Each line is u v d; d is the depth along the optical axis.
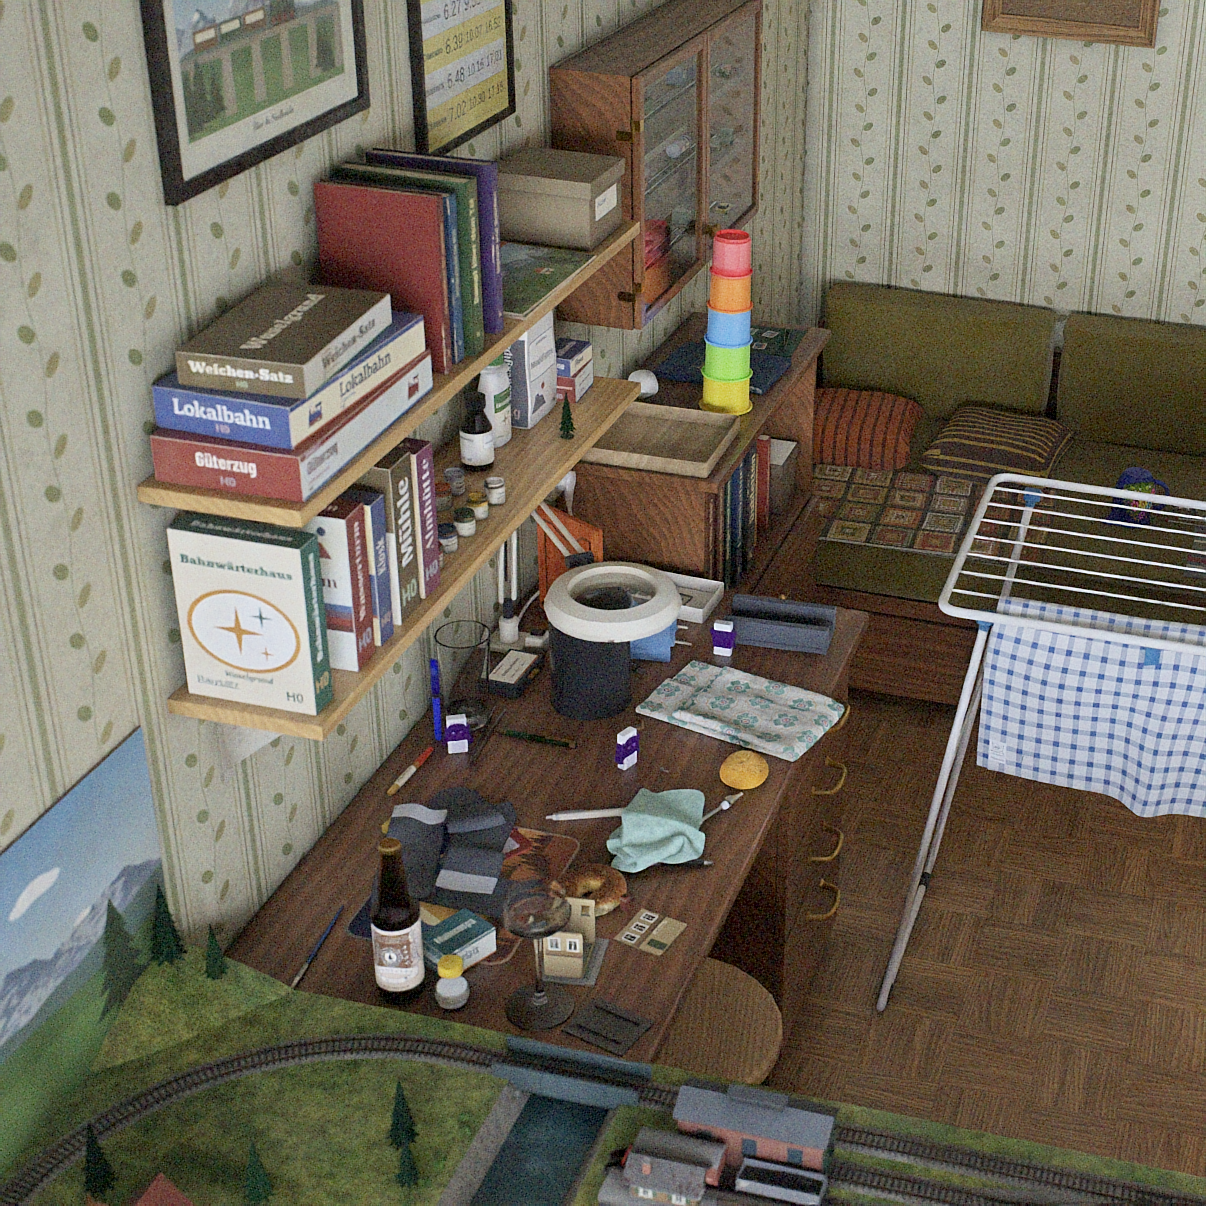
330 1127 2.113
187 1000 2.249
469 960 2.429
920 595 4.283
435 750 2.871
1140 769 3.050
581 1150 2.140
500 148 2.933
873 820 4.035
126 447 2.065
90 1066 2.166
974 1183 2.091
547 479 2.799
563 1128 2.169
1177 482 4.606
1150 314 4.789
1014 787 4.173
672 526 3.364
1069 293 4.813
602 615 2.657
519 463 2.843
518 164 2.890
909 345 4.784
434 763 2.840
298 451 2.068
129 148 1.990
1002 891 3.841
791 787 3.032
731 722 2.962
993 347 4.737
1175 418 4.708
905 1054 3.404
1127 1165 2.127
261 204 2.266
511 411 2.945
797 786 3.078
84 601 2.031
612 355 3.588
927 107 4.685
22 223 1.838
